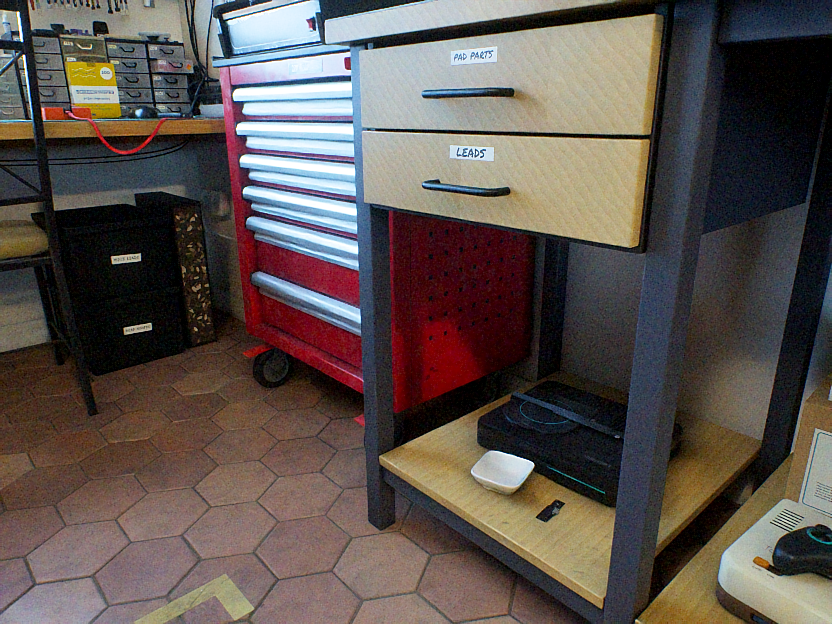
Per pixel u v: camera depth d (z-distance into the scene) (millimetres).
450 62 745
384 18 798
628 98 586
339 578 1046
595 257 1366
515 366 1623
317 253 1413
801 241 1053
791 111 832
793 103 830
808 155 924
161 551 1109
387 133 861
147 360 1945
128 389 1759
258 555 1100
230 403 1670
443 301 1292
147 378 1832
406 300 1217
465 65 728
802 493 893
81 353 1574
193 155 2325
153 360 1959
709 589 789
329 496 1264
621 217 619
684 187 583
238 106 1530
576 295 1427
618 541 736
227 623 956
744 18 521
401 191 866
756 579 716
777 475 1033
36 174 1993
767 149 805
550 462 1010
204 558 1094
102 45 1907
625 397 1316
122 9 1941
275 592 1013
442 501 986
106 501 1253
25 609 982
